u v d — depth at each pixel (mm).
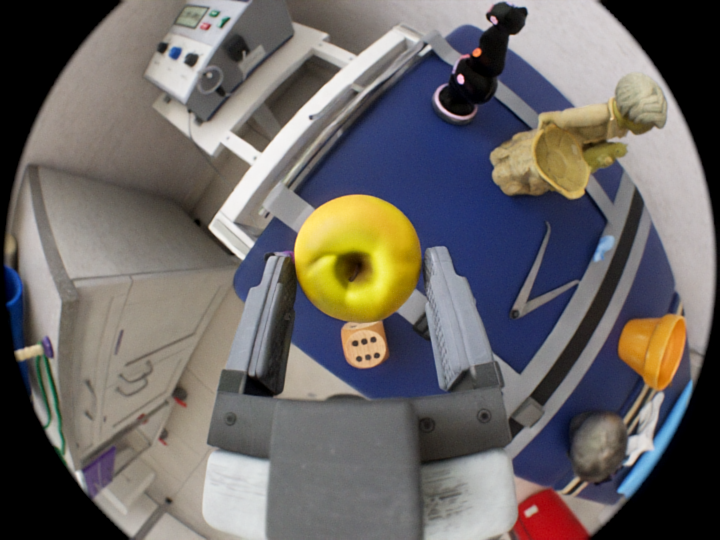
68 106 228
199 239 780
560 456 321
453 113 289
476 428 57
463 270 313
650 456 261
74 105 245
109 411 430
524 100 300
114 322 356
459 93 255
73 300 207
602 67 211
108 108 356
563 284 312
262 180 409
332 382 1030
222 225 404
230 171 1008
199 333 852
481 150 307
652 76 125
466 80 217
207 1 260
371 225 118
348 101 981
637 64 137
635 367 249
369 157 312
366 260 131
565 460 321
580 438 246
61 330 191
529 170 230
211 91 345
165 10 273
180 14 275
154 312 504
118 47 249
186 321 708
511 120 303
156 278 437
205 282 669
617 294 303
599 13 120
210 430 60
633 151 287
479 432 56
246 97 435
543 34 254
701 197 156
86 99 270
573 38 210
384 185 313
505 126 304
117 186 546
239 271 327
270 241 320
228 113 438
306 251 123
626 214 296
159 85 337
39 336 189
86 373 307
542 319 315
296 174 300
